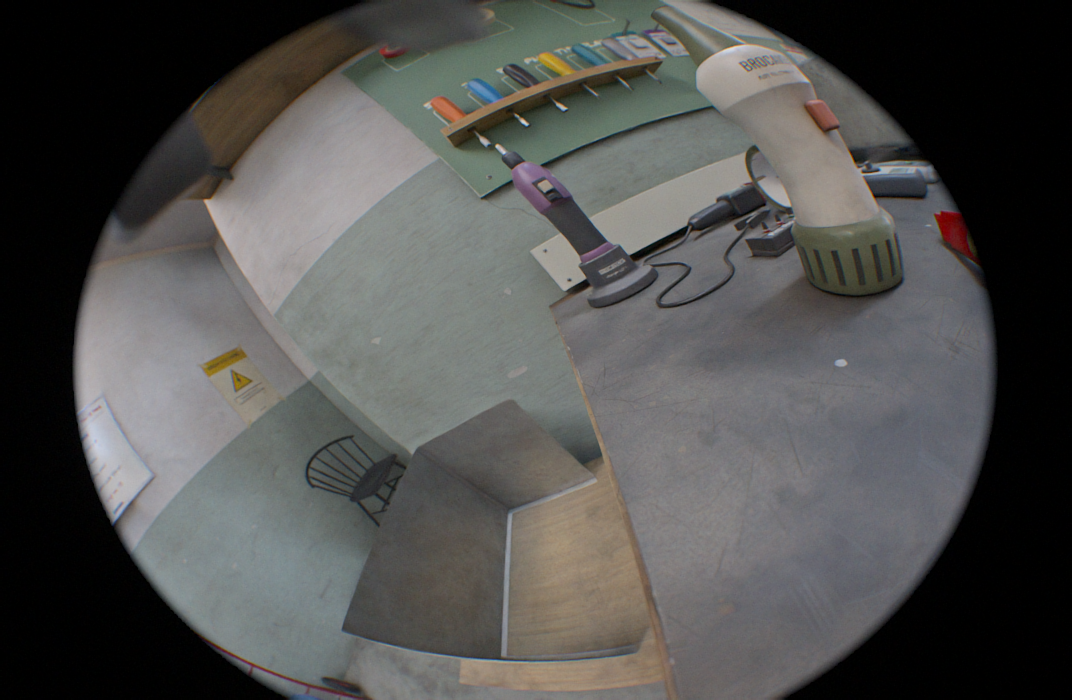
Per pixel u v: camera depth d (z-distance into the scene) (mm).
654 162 415
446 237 486
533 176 262
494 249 500
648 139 389
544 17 190
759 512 62
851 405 62
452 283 527
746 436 89
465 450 582
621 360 199
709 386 125
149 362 661
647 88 311
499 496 653
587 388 194
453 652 238
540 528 570
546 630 314
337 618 812
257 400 1403
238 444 1106
